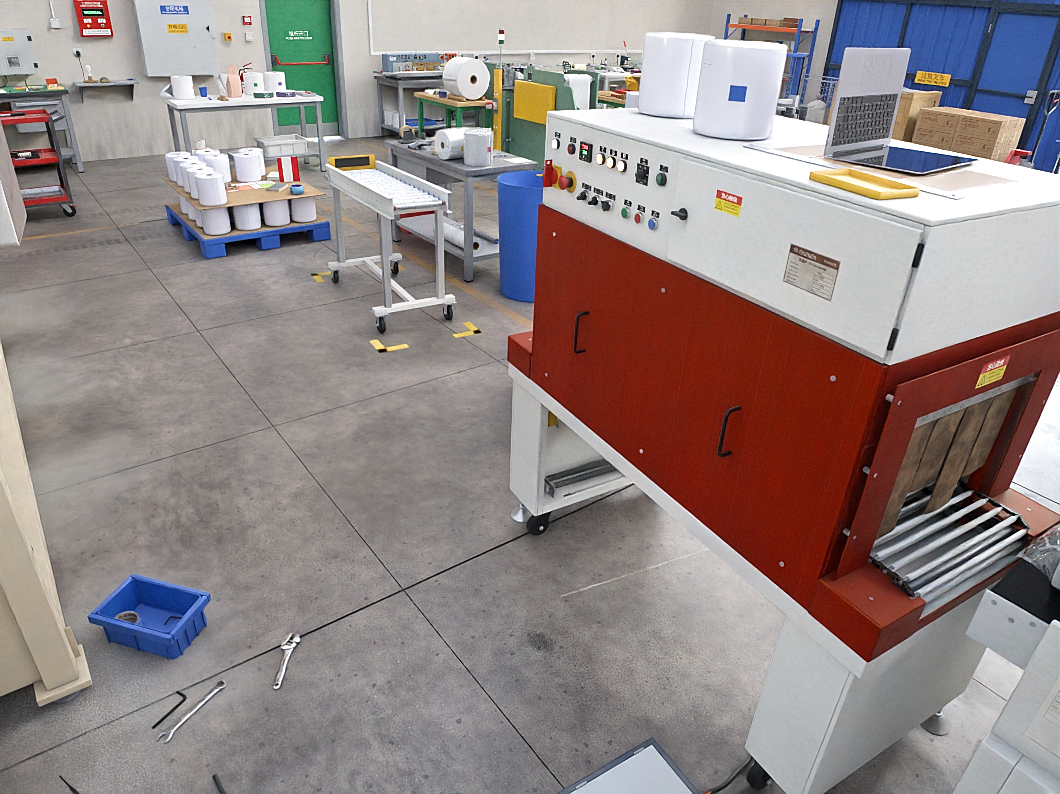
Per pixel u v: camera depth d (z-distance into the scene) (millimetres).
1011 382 1579
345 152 9083
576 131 1941
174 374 3797
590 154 1900
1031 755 1252
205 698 2072
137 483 2962
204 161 5831
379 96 9881
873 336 1278
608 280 1938
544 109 7415
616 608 2468
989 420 1619
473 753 1970
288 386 3734
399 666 2217
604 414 2098
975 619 1480
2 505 1731
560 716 2085
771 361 1498
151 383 3702
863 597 1465
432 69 9780
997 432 1678
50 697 1993
